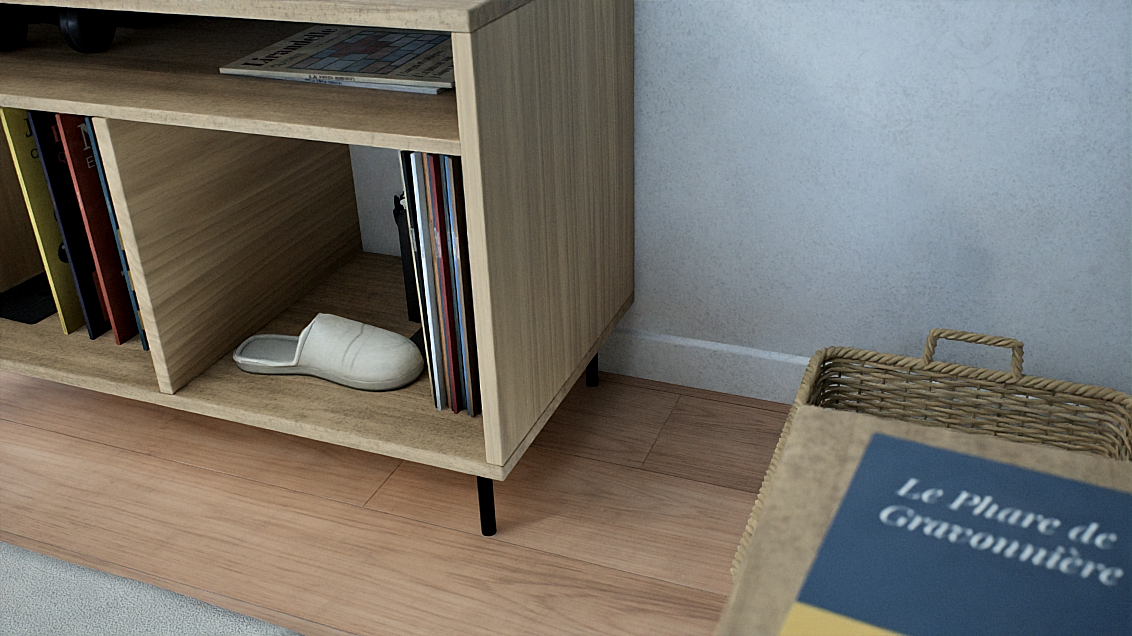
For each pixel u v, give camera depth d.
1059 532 0.377
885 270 1.345
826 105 1.278
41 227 1.361
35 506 1.327
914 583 0.357
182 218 1.251
